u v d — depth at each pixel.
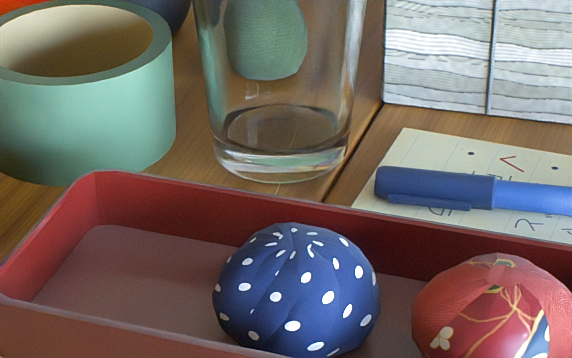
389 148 0.646
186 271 0.567
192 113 0.687
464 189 0.584
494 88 0.654
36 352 0.519
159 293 0.555
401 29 0.656
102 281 0.565
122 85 0.616
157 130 0.642
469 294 0.477
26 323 0.513
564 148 0.636
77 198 0.581
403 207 0.596
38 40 0.685
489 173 0.614
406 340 0.520
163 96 0.640
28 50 0.684
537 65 0.641
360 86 0.699
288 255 0.501
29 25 0.678
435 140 0.641
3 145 0.640
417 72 0.664
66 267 0.575
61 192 0.632
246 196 0.564
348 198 0.612
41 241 0.556
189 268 0.568
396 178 0.591
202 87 0.709
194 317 0.540
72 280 0.567
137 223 0.594
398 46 0.661
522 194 0.579
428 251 0.543
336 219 0.552
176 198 0.579
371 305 0.506
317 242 0.507
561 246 0.519
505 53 0.643
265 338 0.497
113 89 0.615
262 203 0.562
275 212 0.562
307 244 0.505
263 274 0.499
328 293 0.493
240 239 0.576
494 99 0.657
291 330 0.493
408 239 0.544
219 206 0.572
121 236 0.591
